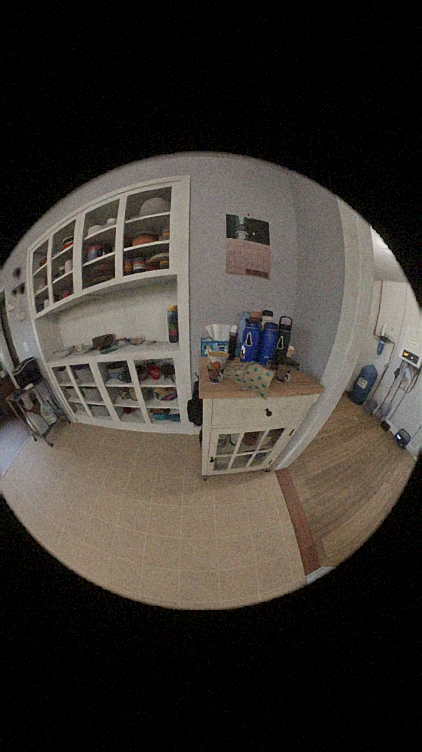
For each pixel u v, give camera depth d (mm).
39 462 615
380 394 1044
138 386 979
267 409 501
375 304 887
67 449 883
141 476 842
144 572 222
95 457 905
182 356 852
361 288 212
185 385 965
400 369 596
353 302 268
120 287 765
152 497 705
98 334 1024
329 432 1102
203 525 552
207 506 672
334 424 1189
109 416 1238
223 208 372
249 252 527
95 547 266
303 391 440
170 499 708
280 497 660
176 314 903
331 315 416
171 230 454
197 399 760
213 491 772
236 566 287
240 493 744
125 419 1225
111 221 371
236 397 442
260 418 531
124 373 974
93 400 1099
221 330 689
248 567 268
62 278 505
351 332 316
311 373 613
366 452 693
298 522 451
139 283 768
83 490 604
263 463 794
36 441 799
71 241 369
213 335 732
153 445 1126
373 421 1019
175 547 409
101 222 427
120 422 1201
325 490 585
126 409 1330
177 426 1214
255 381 464
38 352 752
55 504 387
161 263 584
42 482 473
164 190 291
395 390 731
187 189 275
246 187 250
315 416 551
